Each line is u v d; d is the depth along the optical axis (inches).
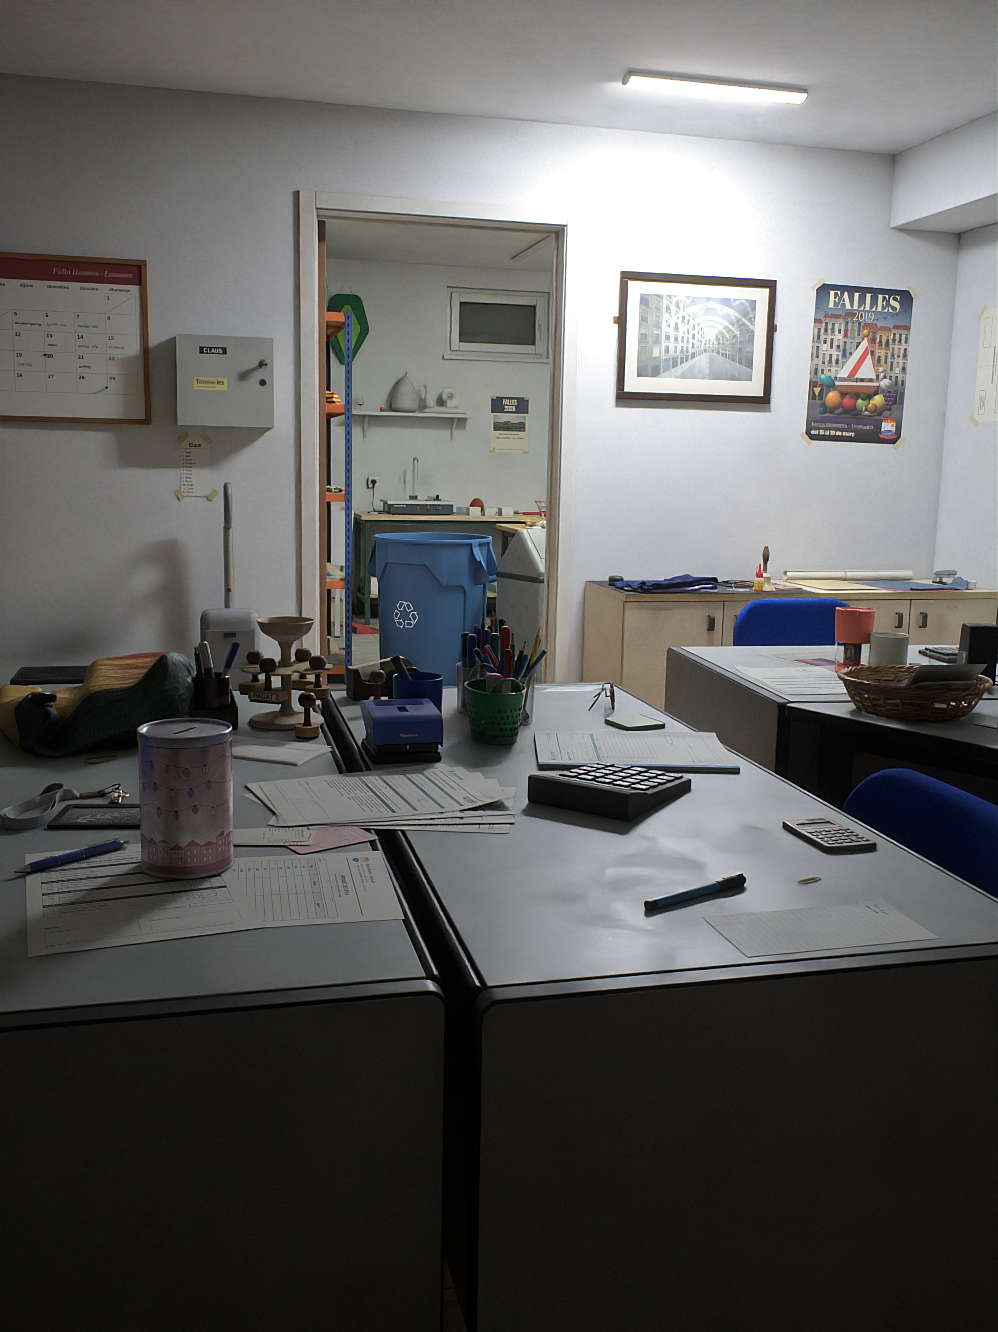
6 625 161.46
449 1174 57.73
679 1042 41.60
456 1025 55.37
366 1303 41.65
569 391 174.29
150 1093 38.58
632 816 60.04
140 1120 38.64
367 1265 41.42
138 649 166.10
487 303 357.71
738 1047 42.20
